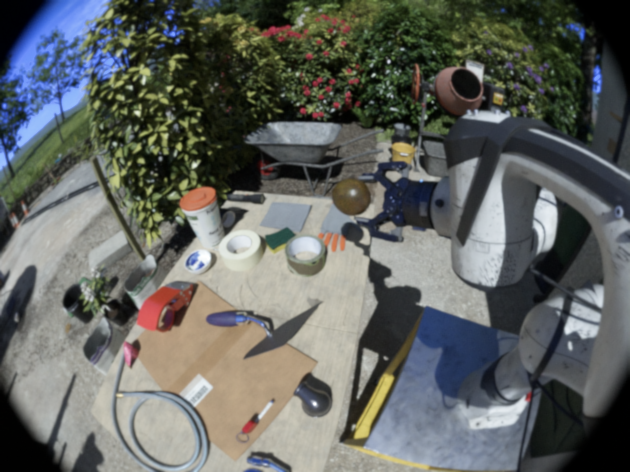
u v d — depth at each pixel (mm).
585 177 65
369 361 1241
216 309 600
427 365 478
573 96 1971
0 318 870
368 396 1080
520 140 119
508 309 1336
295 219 870
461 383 423
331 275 682
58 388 756
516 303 1355
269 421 384
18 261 1840
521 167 125
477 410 323
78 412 695
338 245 770
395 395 435
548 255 1368
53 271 1759
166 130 1310
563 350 131
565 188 85
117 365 441
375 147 3477
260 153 2622
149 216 1535
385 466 744
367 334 1376
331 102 3794
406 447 332
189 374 456
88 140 5652
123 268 1841
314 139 2634
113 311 1348
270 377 463
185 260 703
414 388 440
